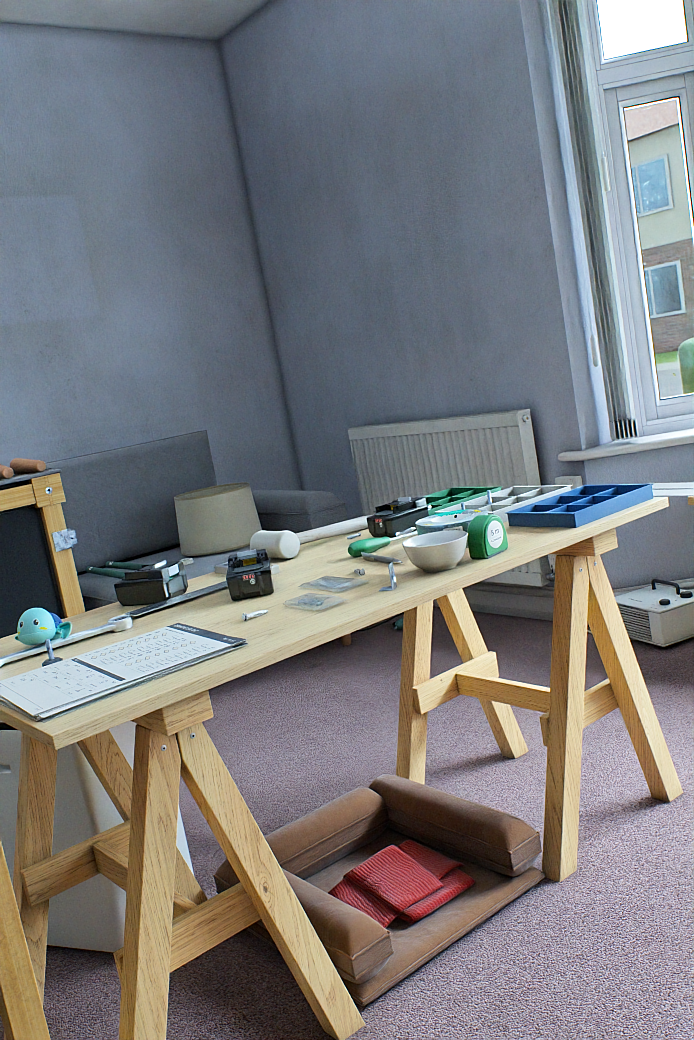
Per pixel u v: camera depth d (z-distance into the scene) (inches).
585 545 67.98
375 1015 58.00
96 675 49.50
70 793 67.36
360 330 148.93
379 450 146.51
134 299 150.79
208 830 86.62
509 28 114.93
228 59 158.77
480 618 138.37
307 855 72.14
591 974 58.19
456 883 67.20
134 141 150.49
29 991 44.27
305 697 117.86
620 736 90.74
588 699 73.00
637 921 62.49
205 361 158.84
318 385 160.52
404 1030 56.25
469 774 88.45
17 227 139.22
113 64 148.17
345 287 149.30
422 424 137.35
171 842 49.10
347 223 145.47
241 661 48.61
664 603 112.38
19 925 43.94
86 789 66.92
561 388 121.46
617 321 117.74
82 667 51.59
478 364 131.47
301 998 60.83
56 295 142.95
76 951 70.82
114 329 148.76
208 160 158.77
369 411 151.81
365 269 144.75
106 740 64.42
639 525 122.05
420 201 132.75
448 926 63.60
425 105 127.98
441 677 82.84
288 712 113.63
